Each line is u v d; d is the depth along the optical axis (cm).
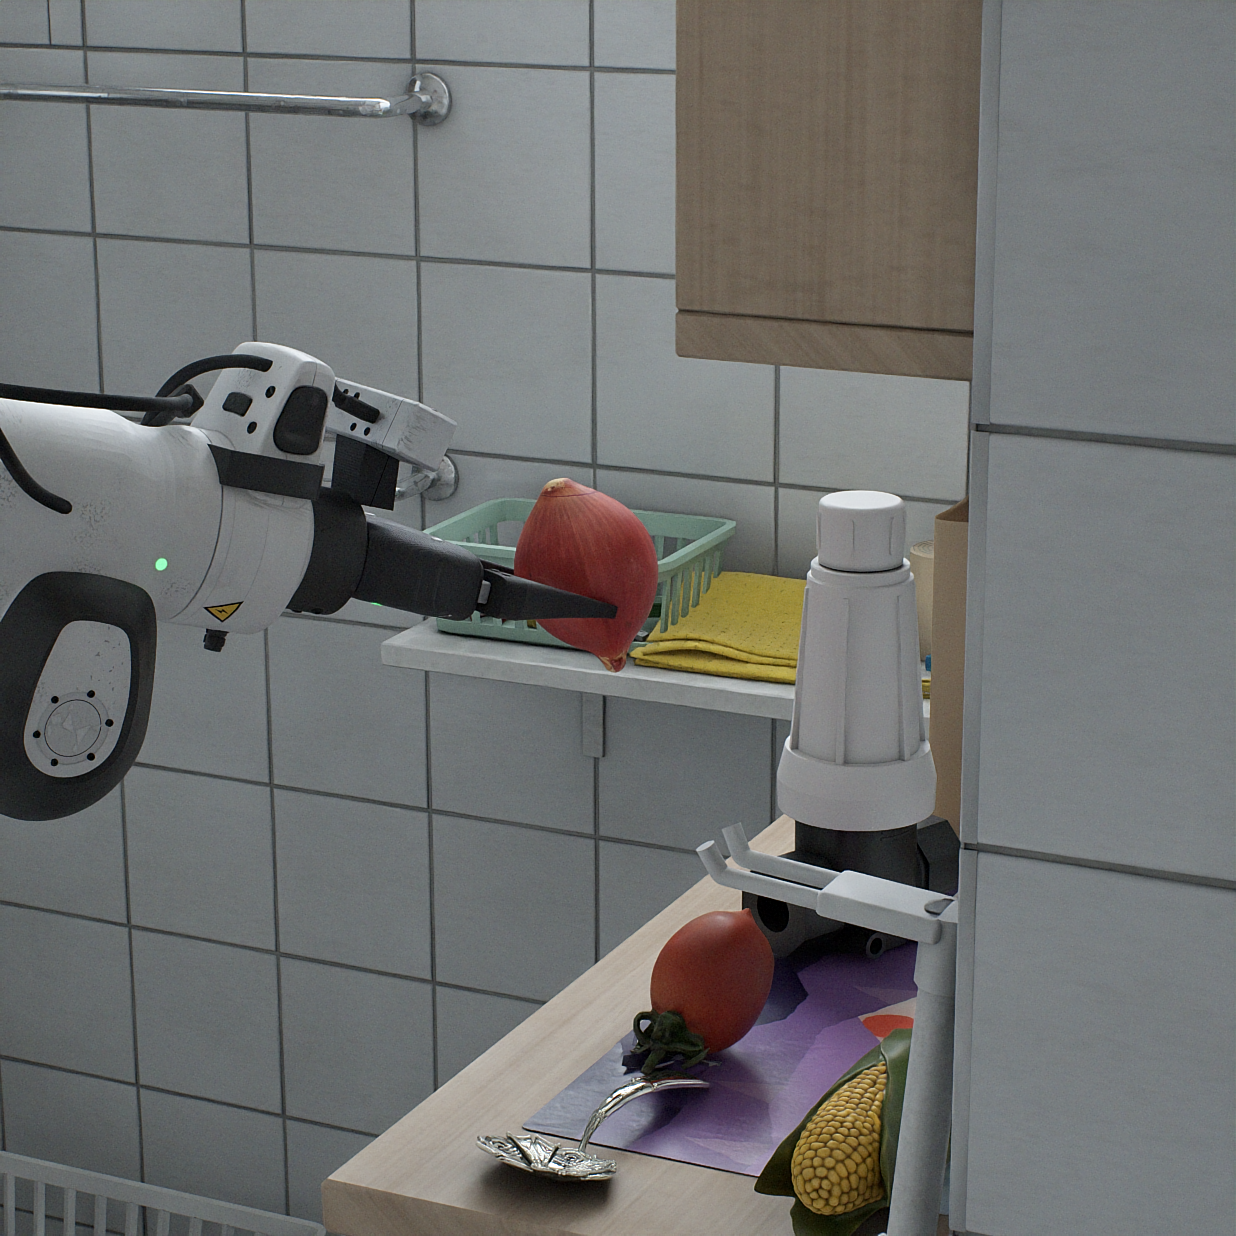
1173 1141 108.3
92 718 129.0
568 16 228.4
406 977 257.1
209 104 234.3
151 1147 273.8
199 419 137.7
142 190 248.8
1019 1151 111.1
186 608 133.1
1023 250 102.5
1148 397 101.9
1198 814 104.8
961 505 174.1
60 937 272.3
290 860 259.1
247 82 242.2
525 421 238.6
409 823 252.8
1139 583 103.7
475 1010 254.6
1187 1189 108.5
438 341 240.2
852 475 227.7
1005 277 103.0
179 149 246.2
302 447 134.0
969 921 109.6
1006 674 106.6
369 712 251.8
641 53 226.6
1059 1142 110.3
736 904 165.2
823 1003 151.7
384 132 237.7
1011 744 107.2
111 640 128.6
